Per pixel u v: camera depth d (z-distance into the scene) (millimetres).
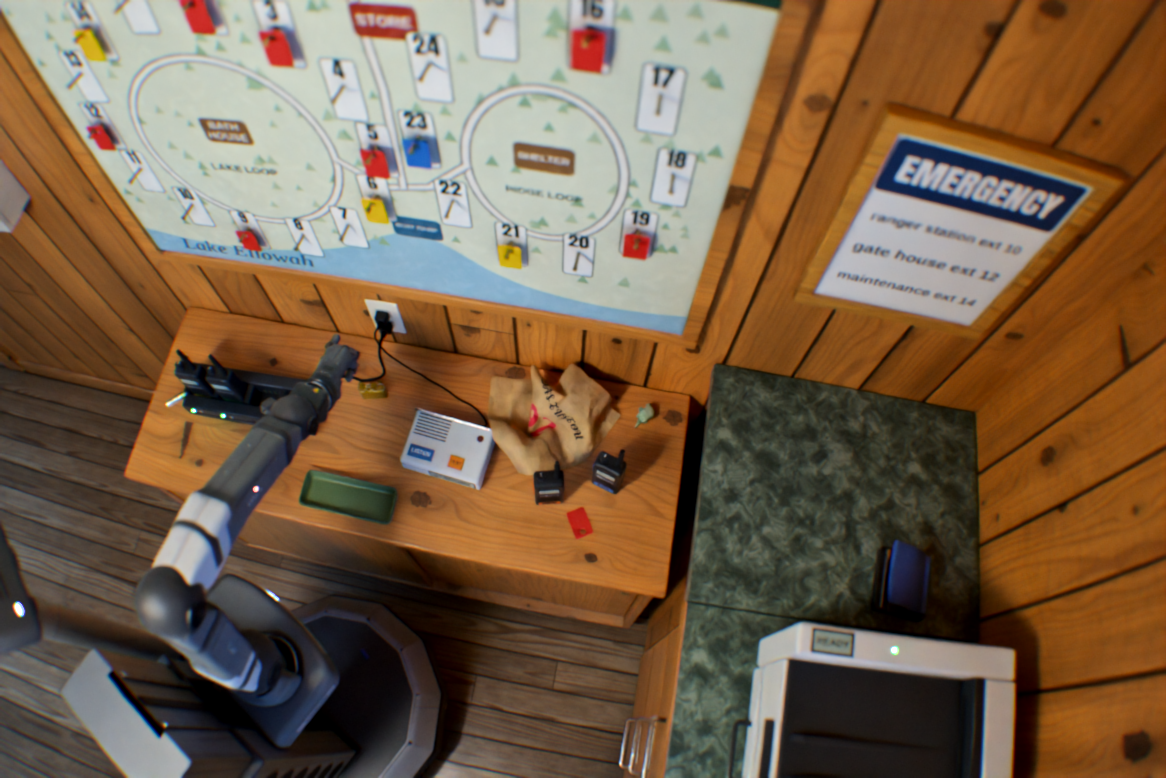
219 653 993
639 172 974
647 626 2114
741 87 810
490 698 2017
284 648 1299
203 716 1092
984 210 894
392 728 1741
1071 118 742
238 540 2164
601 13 754
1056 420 1105
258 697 1179
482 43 818
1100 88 693
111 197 1216
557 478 1363
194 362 1499
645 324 1325
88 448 2258
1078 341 1069
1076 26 637
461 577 1930
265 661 1158
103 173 1155
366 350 1591
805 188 957
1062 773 891
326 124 984
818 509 1316
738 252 1111
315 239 1259
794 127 865
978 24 673
